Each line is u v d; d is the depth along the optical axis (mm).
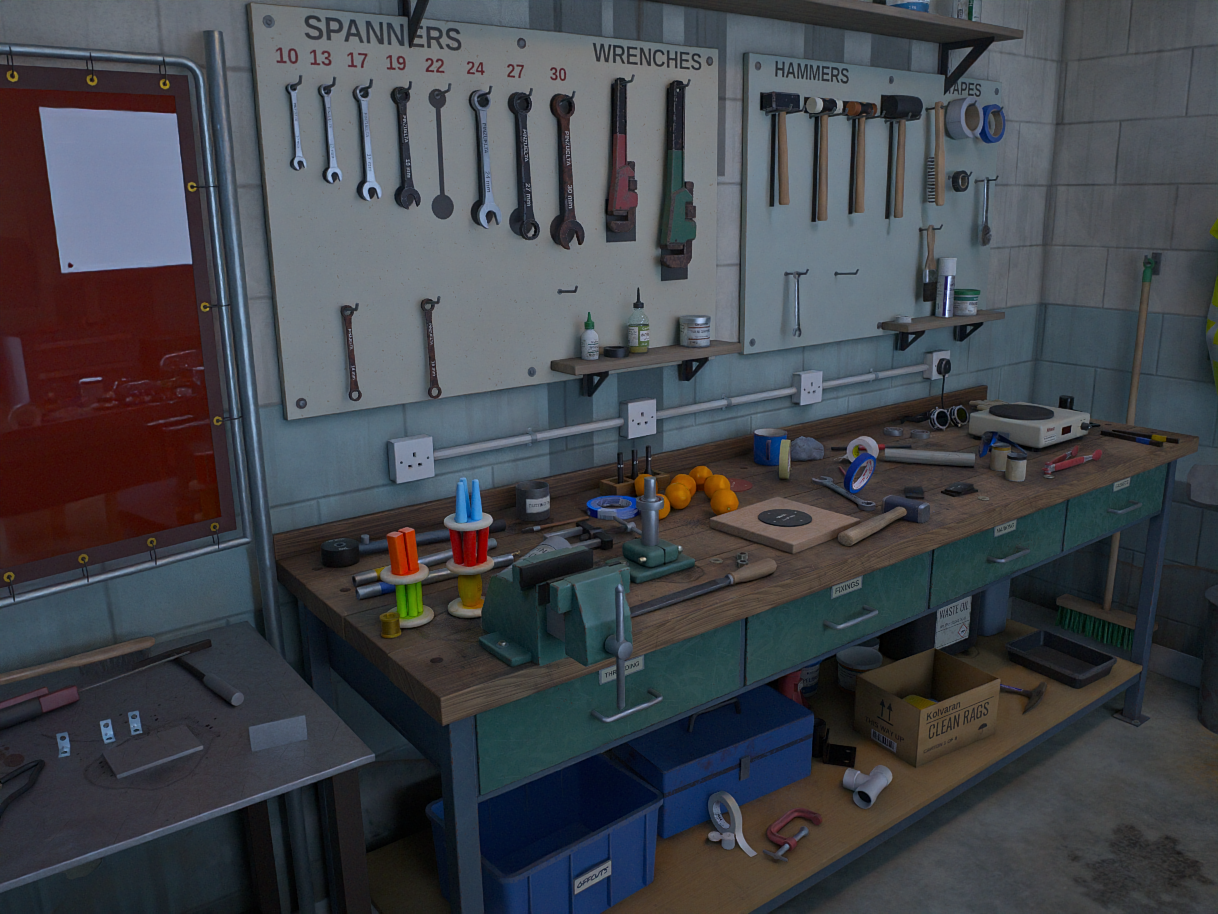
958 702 2441
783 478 2374
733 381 2560
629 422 2329
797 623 1868
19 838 1209
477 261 2020
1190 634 3151
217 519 1745
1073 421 2656
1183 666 3181
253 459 1763
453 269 1991
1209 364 2975
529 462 2221
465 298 2021
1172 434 2763
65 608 1688
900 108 2621
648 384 2388
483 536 1606
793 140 2495
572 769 2188
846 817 2220
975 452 2602
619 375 2328
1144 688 2947
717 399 2537
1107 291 3194
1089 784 2646
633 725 1655
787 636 1857
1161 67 2941
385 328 1927
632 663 1623
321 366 1864
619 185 2149
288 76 1722
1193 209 2938
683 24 2241
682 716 1730
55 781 1333
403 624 1570
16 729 1468
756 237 2482
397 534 1562
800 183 2539
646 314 2316
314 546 1926
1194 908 2163
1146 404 3151
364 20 1783
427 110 1891
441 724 1365
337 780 1394
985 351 3239
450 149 1936
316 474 1921
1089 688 2777
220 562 1839
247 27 1683
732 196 2433
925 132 2805
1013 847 2396
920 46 2751
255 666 1670
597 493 2290
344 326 1876
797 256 2585
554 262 2134
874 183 2714
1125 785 2636
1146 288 3034
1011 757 2511
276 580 1839
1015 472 2326
